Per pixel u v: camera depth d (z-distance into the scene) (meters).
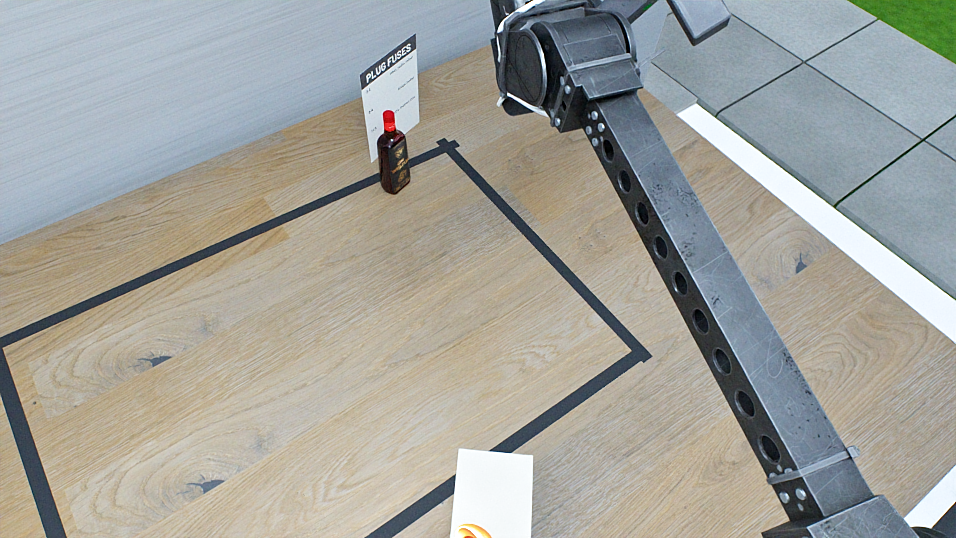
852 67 2.762
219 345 0.969
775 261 1.105
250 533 0.820
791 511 0.337
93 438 0.881
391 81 1.108
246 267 1.052
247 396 0.925
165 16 1.022
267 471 0.866
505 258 1.084
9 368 0.934
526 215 1.140
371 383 0.945
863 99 2.644
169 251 1.063
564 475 0.880
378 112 1.126
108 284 1.022
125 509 0.830
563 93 0.435
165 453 0.874
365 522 0.834
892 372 0.992
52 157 1.075
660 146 0.411
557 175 1.198
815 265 1.104
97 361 0.946
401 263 1.069
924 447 0.925
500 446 0.899
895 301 1.068
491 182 1.181
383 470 0.873
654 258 0.405
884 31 2.924
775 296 1.064
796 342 1.015
